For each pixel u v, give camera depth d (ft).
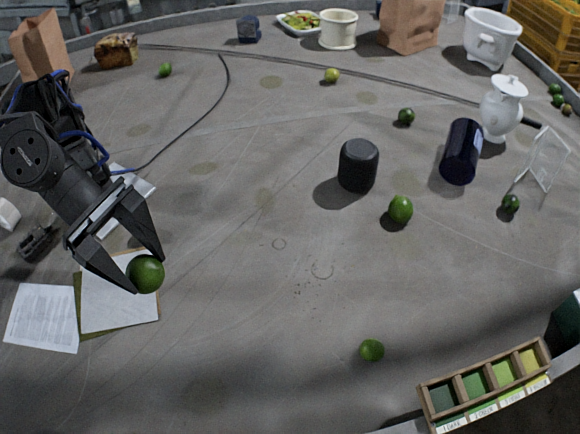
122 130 3.799
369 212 2.980
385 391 2.082
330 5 5.739
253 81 4.290
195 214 3.010
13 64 5.257
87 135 1.443
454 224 2.879
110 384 2.102
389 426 1.936
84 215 1.221
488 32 4.086
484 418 3.808
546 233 2.779
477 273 2.580
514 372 1.821
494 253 2.683
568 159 3.396
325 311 2.453
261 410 2.034
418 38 4.637
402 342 2.285
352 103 3.947
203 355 2.263
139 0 7.251
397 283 2.566
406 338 2.301
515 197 2.820
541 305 2.360
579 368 4.005
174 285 2.595
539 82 4.469
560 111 4.006
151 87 4.349
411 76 4.350
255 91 4.142
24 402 1.936
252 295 2.542
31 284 2.568
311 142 3.535
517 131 3.677
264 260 2.721
